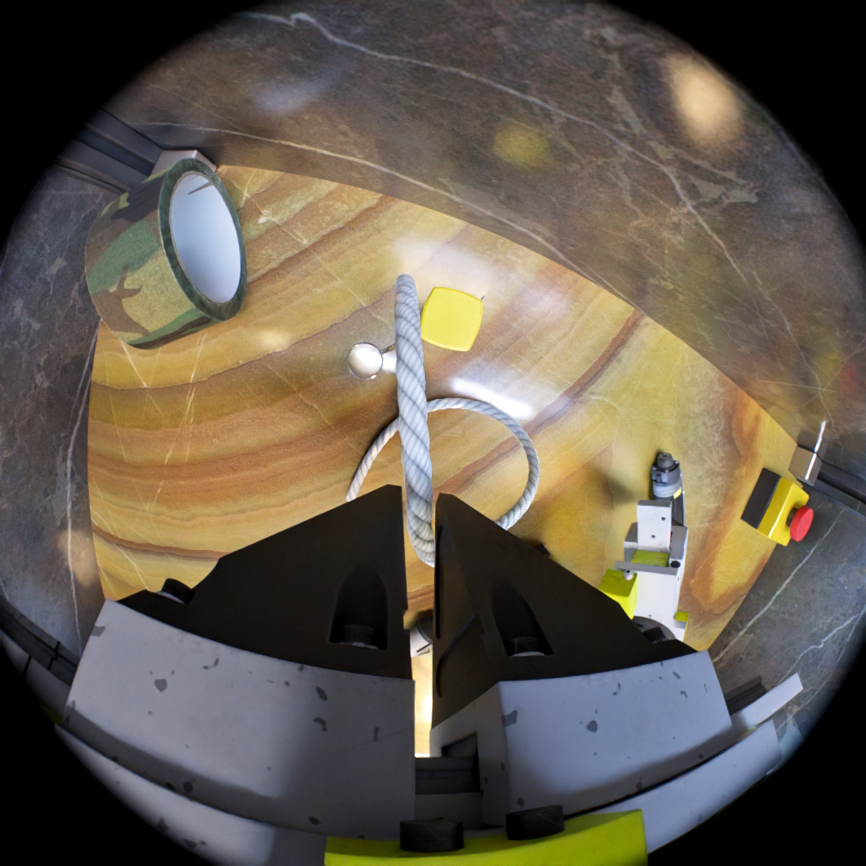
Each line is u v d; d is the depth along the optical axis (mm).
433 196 193
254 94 95
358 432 256
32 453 158
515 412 260
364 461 256
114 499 254
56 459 192
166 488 256
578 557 301
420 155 143
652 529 181
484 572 66
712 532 314
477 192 168
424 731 367
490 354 248
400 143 134
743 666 307
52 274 130
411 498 88
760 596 336
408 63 72
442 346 228
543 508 284
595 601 61
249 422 248
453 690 53
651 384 262
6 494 128
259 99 100
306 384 244
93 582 263
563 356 252
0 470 120
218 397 240
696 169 71
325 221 213
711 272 129
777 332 132
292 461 258
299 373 241
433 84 82
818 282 71
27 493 155
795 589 279
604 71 51
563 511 286
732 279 121
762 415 281
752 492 306
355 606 53
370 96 96
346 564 59
